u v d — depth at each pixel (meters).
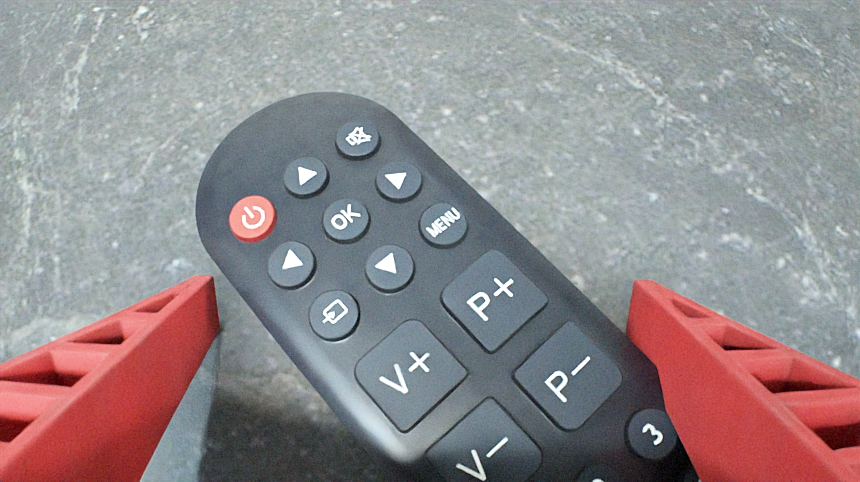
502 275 0.114
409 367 0.106
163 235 0.142
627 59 0.163
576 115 0.155
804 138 0.152
